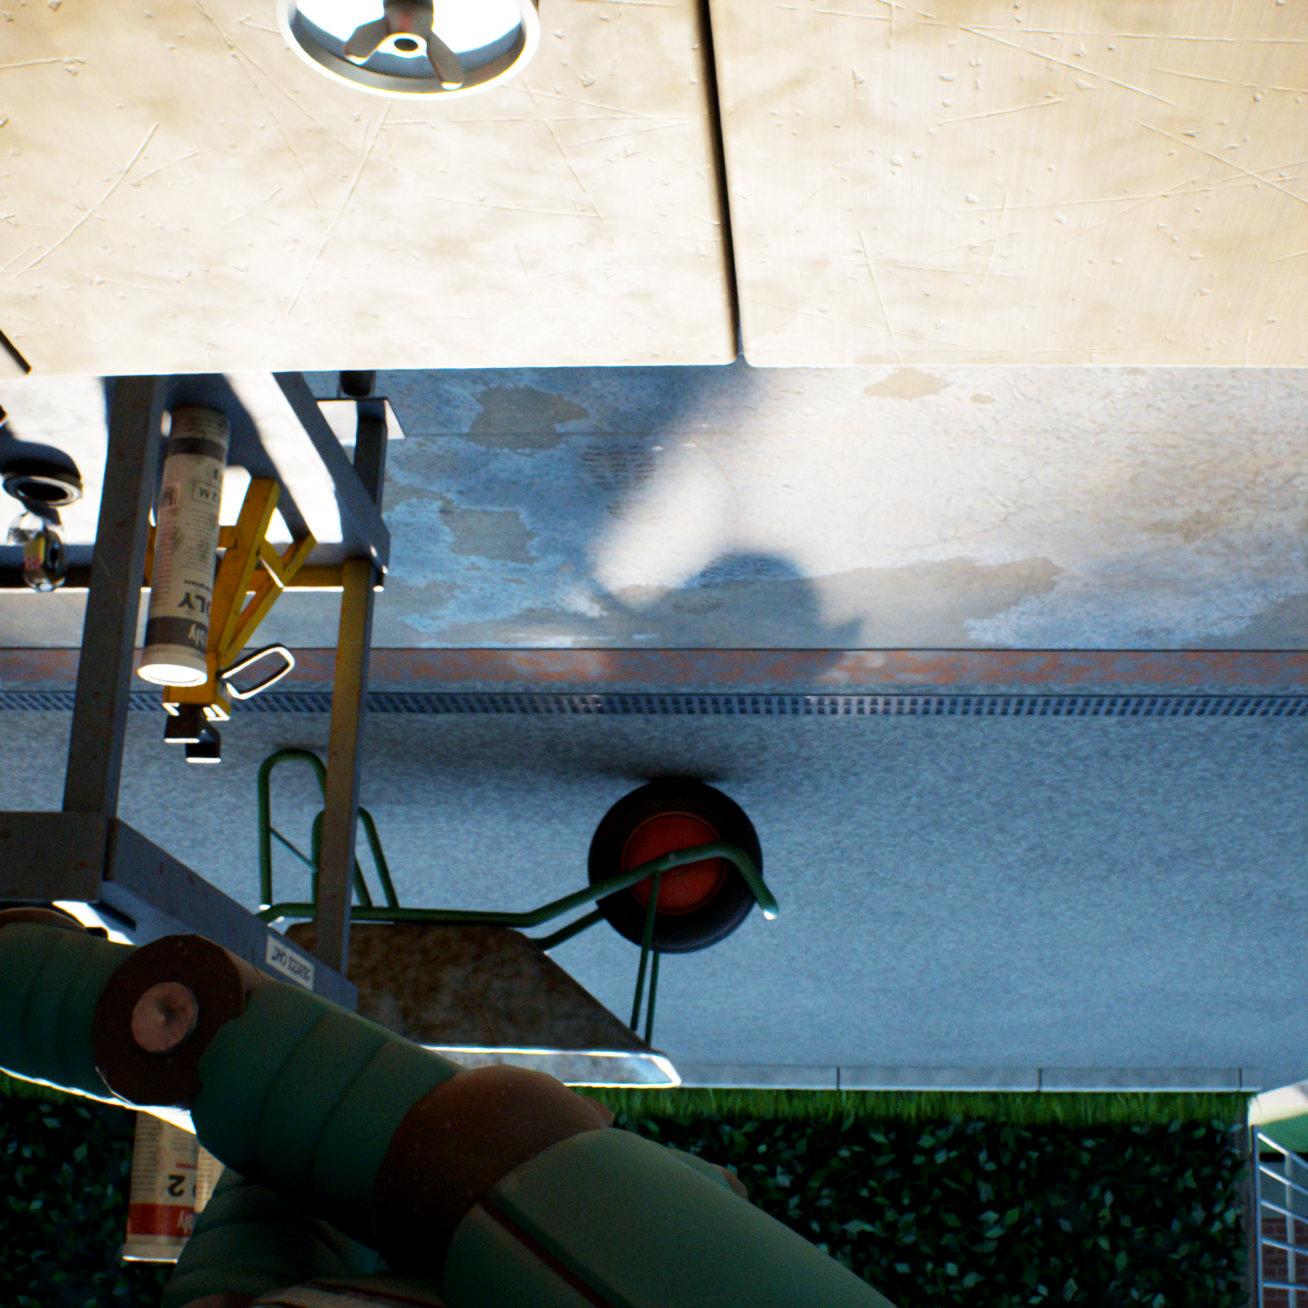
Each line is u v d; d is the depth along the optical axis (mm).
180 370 607
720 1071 8916
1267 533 2793
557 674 3499
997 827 4511
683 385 2406
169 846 4951
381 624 3278
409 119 474
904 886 5147
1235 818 4383
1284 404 2397
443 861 5011
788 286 549
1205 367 2312
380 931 3938
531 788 4286
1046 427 2486
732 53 446
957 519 2782
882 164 488
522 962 3880
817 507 2757
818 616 3183
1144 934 5715
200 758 1989
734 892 4066
